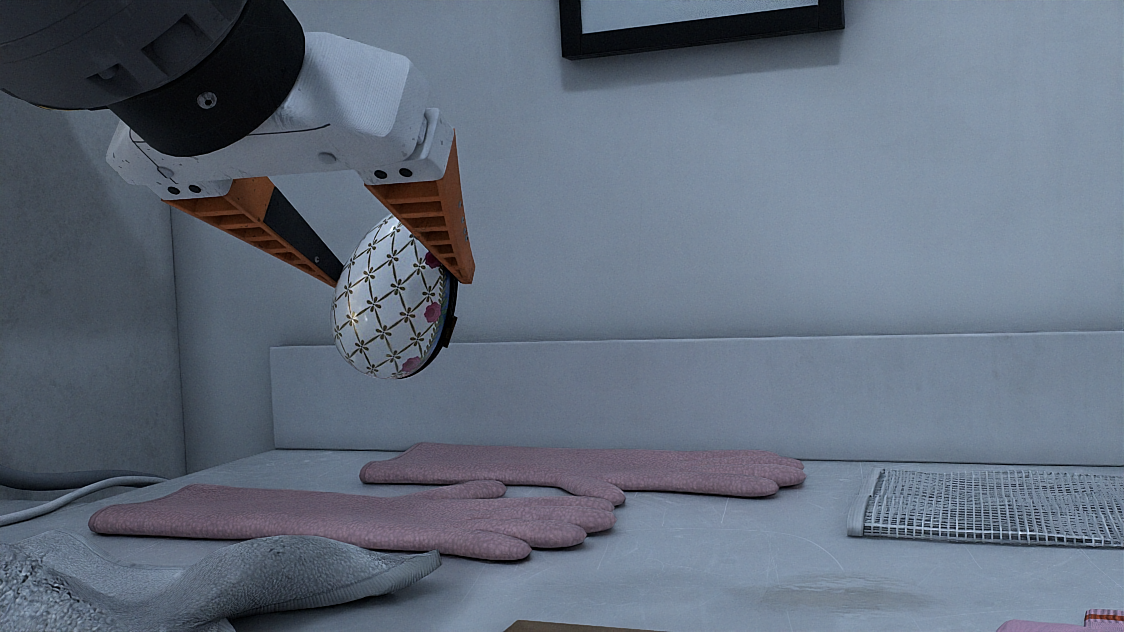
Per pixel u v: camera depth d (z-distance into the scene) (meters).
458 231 0.407
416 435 0.891
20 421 0.824
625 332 0.842
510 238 0.871
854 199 0.775
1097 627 0.407
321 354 0.919
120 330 0.924
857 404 0.765
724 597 0.472
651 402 0.819
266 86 0.326
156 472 0.960
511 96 0.863
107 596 0.455
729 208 0.807
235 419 0.976
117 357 0.920
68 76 0.276
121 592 0.494
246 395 0.970
